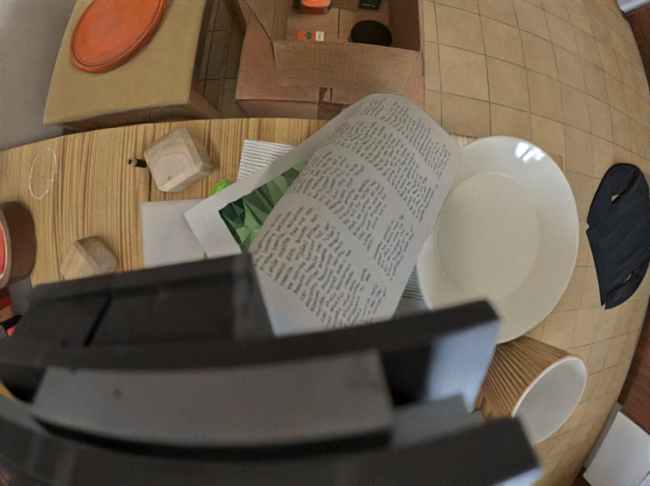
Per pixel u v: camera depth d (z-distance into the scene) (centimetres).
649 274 117.9
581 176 107.7
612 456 105.7
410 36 44.6
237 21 84.5
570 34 98.6
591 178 108.1
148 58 52.3
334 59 43.8
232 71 97.1
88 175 28.1
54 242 28.8
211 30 94.2
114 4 47.0
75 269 24.9
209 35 94.5
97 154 27.9
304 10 55.4
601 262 112.6
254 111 67.8
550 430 23.4
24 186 27.5
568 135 105.1
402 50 41.0
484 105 102.3
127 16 48.0
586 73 101.5
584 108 103.8
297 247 13.8
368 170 18.2
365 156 18.7
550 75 101.4
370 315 16.0
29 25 49.7
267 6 35.4
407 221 19.3
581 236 111.1
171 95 53.9
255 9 32.0
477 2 96.2
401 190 19.5
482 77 100.9
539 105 103.0
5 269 23.7
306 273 13.7
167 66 52.9
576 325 116.8
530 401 28.3
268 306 16.6
